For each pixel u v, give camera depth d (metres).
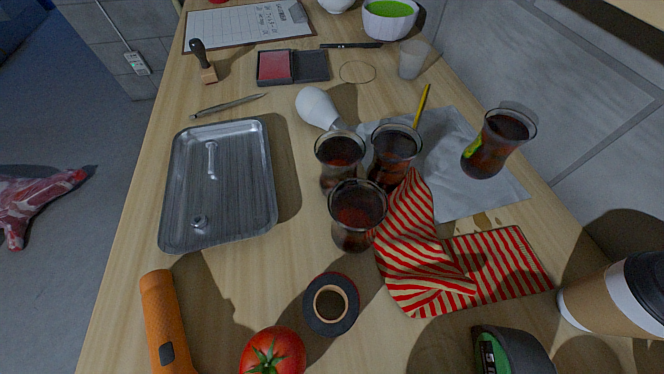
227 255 0.303
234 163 0.379
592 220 0.308
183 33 0.611
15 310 1.038
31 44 2.244
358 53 0.555
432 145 0.399
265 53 0.531
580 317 0.241
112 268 0.295
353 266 0.295
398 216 0.327
